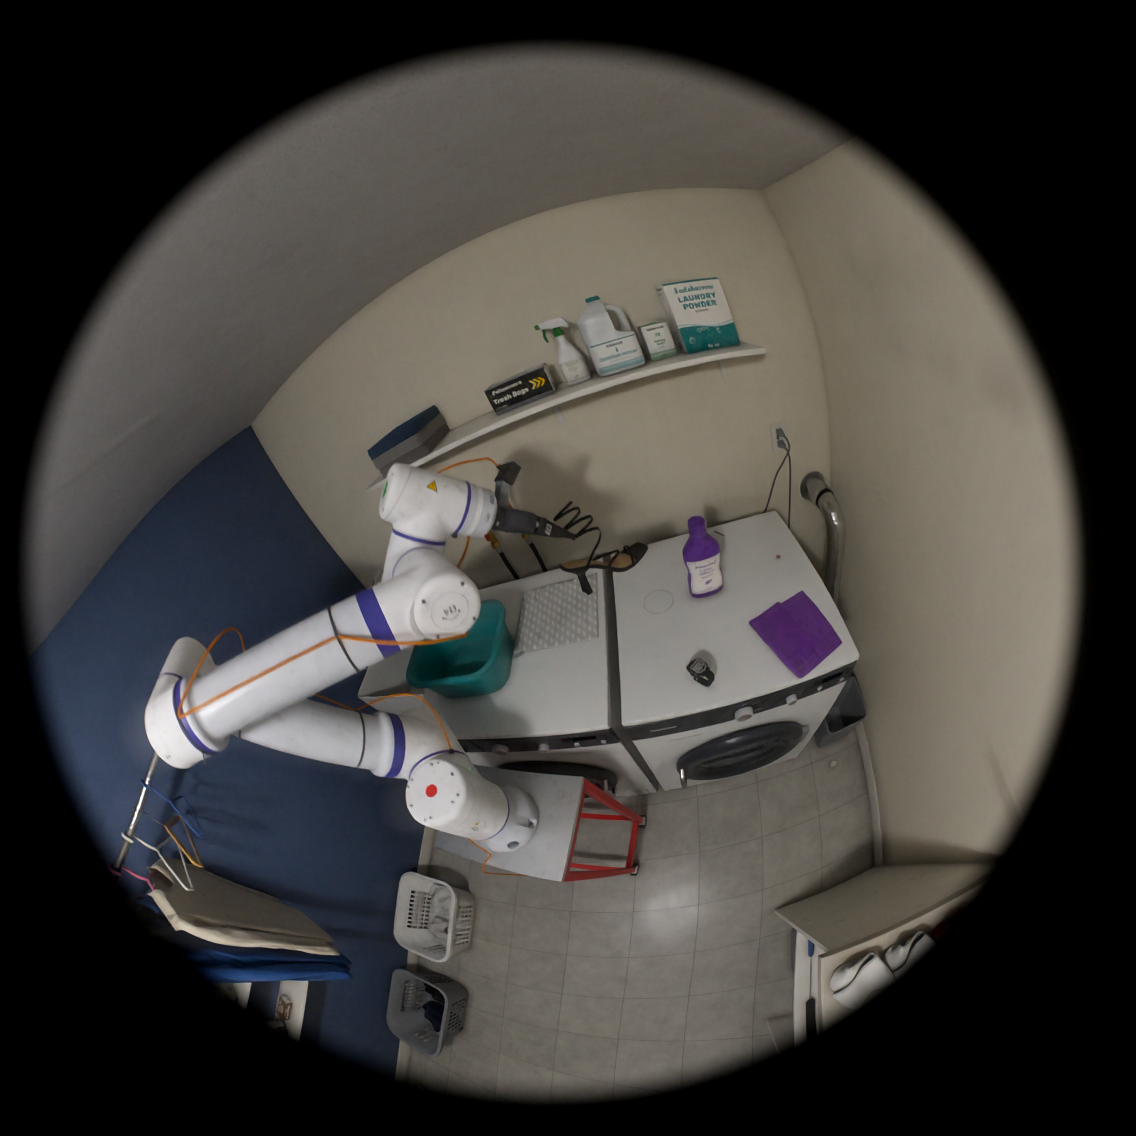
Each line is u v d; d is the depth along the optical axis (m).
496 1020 0.437
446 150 0.173
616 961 0.724
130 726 0.303
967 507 0.310
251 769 0.804
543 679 1.035
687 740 0.911
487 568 1.655
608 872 0.803
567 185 0.446
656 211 0.582
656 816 1.328
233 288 0.207
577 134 0.190
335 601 1.586
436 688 1.044
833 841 0.748
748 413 1.053
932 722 0.462
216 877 0.296
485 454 1.271
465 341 0.978
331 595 1.568
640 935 0.826
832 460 1.077
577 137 0.201
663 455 1.218
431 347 0.988
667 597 1.072
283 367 0.838
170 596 0.660
